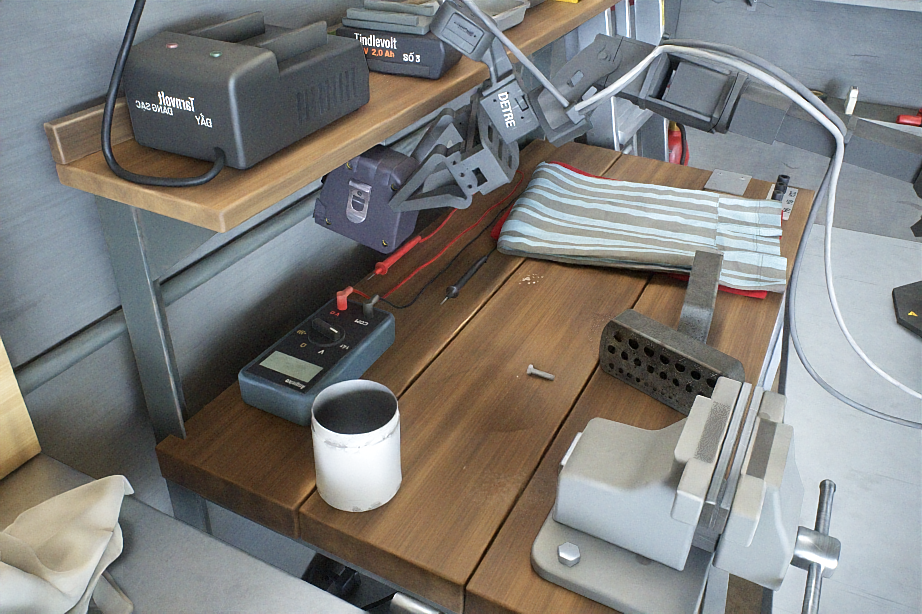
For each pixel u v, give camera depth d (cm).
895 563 72.9
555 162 124.1
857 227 252.0
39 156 59.3
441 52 75.0
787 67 238.8
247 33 64.1
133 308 64.8
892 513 78.1
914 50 221.9
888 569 72.3
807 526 76.2
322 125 63.4
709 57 52.9
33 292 62.1
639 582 58.0
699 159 264.9
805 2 228.4
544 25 97.8
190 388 82.5
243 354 89.2
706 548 58.8
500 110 63.0
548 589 58.9
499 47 61.4
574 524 61.6
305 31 60.9
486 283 96.5
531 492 67.2
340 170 67.9
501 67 62.2
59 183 61.5
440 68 76.0
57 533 50.6
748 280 97.0
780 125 55.7
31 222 60.2
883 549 74.2
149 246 60.4
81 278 65.9
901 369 98.6
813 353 100.9
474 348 84.9
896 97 229.4
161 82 54.8
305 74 59.4
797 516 56.0
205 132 55.4
